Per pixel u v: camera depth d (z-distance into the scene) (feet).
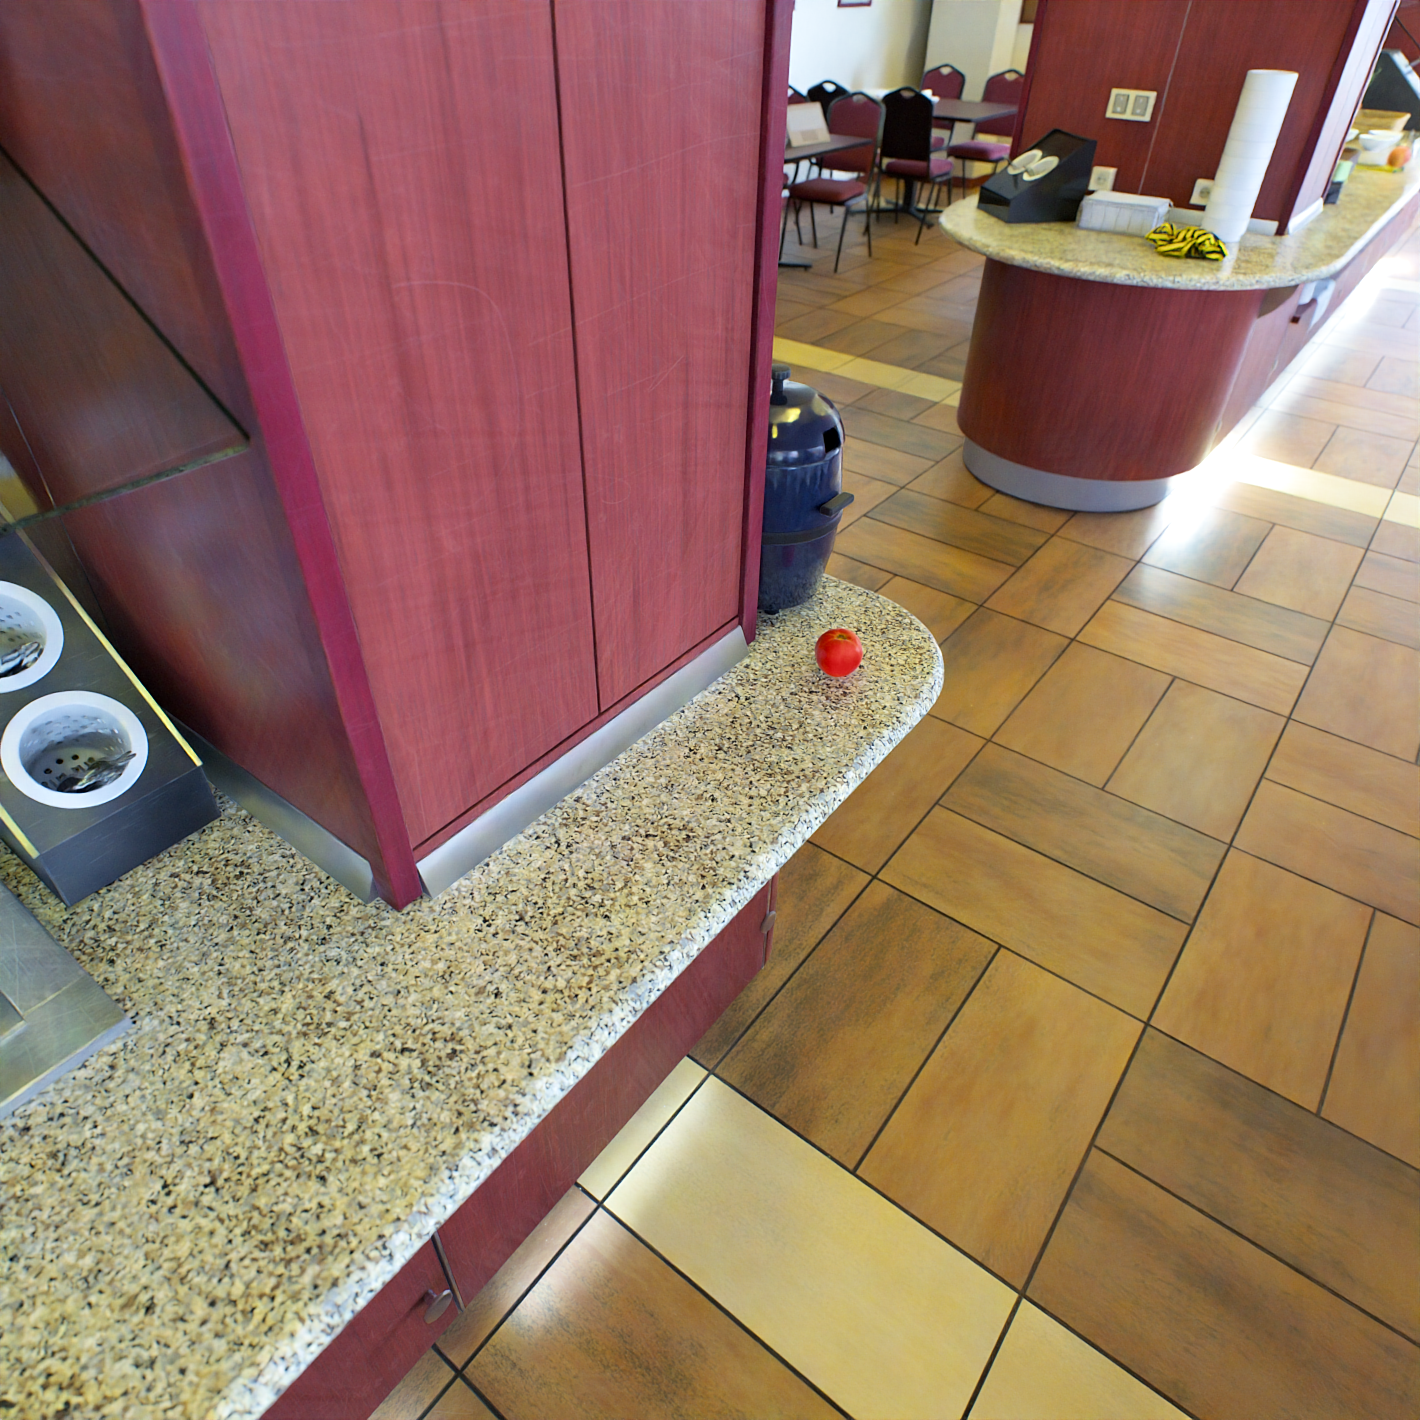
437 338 2.316
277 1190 2.347
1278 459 13.061
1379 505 12.002
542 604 3.020
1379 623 9.865
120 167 1.904
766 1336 4.714
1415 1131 5.587
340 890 3.092
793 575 4.198
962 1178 5.336
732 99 2.803
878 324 17.539
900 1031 6.057
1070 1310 4.824
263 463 2.092
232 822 3.323
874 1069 5.848
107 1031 2.627
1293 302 12.311
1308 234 10.664
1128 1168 5.400
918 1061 5.895
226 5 1.690
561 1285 4.881
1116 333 10.204
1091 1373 4.611
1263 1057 5.950
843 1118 5.600
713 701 3.896
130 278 2.106
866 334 17.071
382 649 2.566
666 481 3.286
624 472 3.086
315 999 2.772
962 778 7.922
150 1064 2.605
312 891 3.087
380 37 1.925
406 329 2.237
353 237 2.045
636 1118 5.582
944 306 18.491
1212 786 7.889
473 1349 4.653
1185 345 10.221
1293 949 6.602
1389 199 12.294
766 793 3.475
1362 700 8.834
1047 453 11.226
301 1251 2.238
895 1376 4.590
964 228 10.656
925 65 26.800
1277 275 9.307
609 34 2.365
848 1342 4.699
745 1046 5.959
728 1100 5.678
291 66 1.814
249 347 1.935
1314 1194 5.294
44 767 3.268
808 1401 4.506
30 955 2.815
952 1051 5.952
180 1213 2.301
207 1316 2.130
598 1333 4.714
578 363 2.731
